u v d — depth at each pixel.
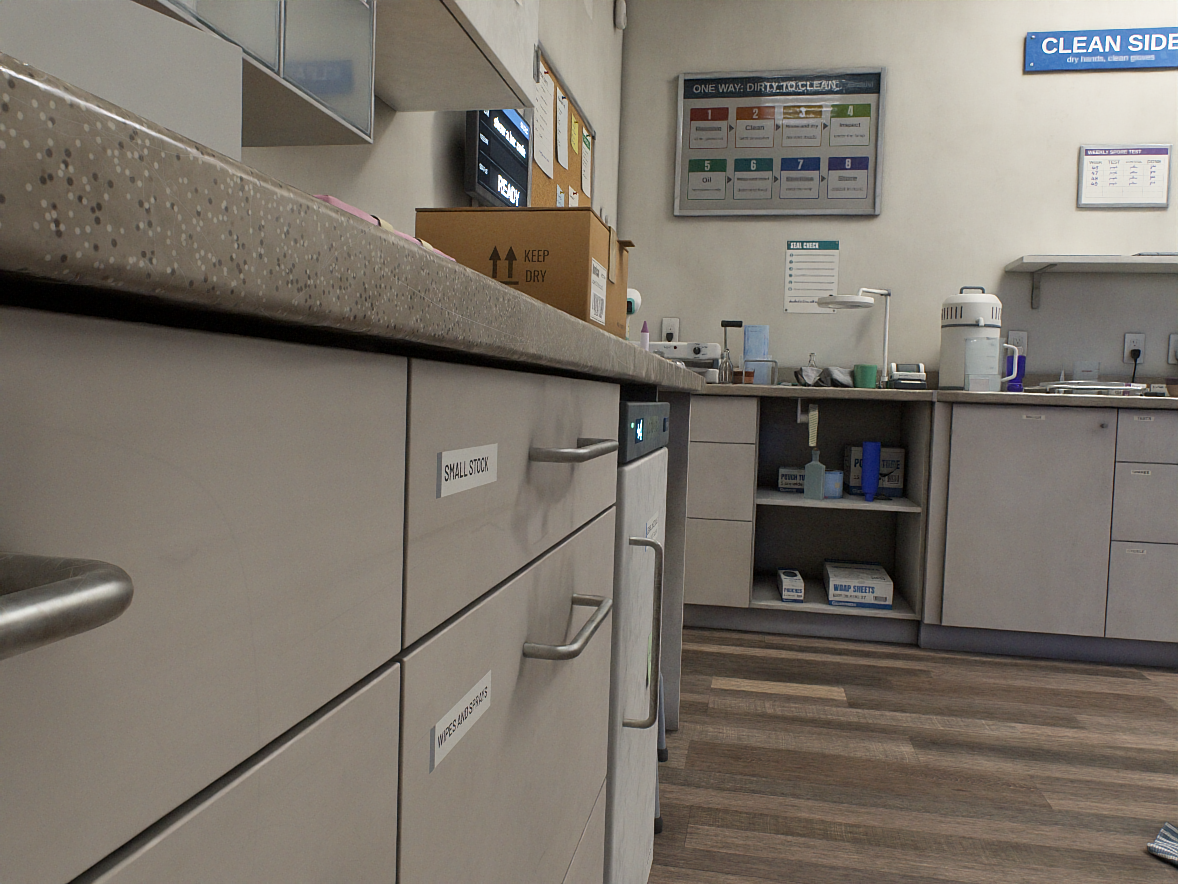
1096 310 3.512
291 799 0.301
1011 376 3.146
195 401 0.241
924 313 3.633
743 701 2.528
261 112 0.911
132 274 0.194
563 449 0.595
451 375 0.440
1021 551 3.012
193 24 0.694
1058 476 2.982
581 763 0.836
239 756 0.269
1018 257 3.558
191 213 0.212
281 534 0.288
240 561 0.265
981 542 3.035
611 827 1.034
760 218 3.741
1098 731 2.376
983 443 3.023
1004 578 3.026
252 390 0.268
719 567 3.249
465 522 0.471
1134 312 3.486
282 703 0.292
